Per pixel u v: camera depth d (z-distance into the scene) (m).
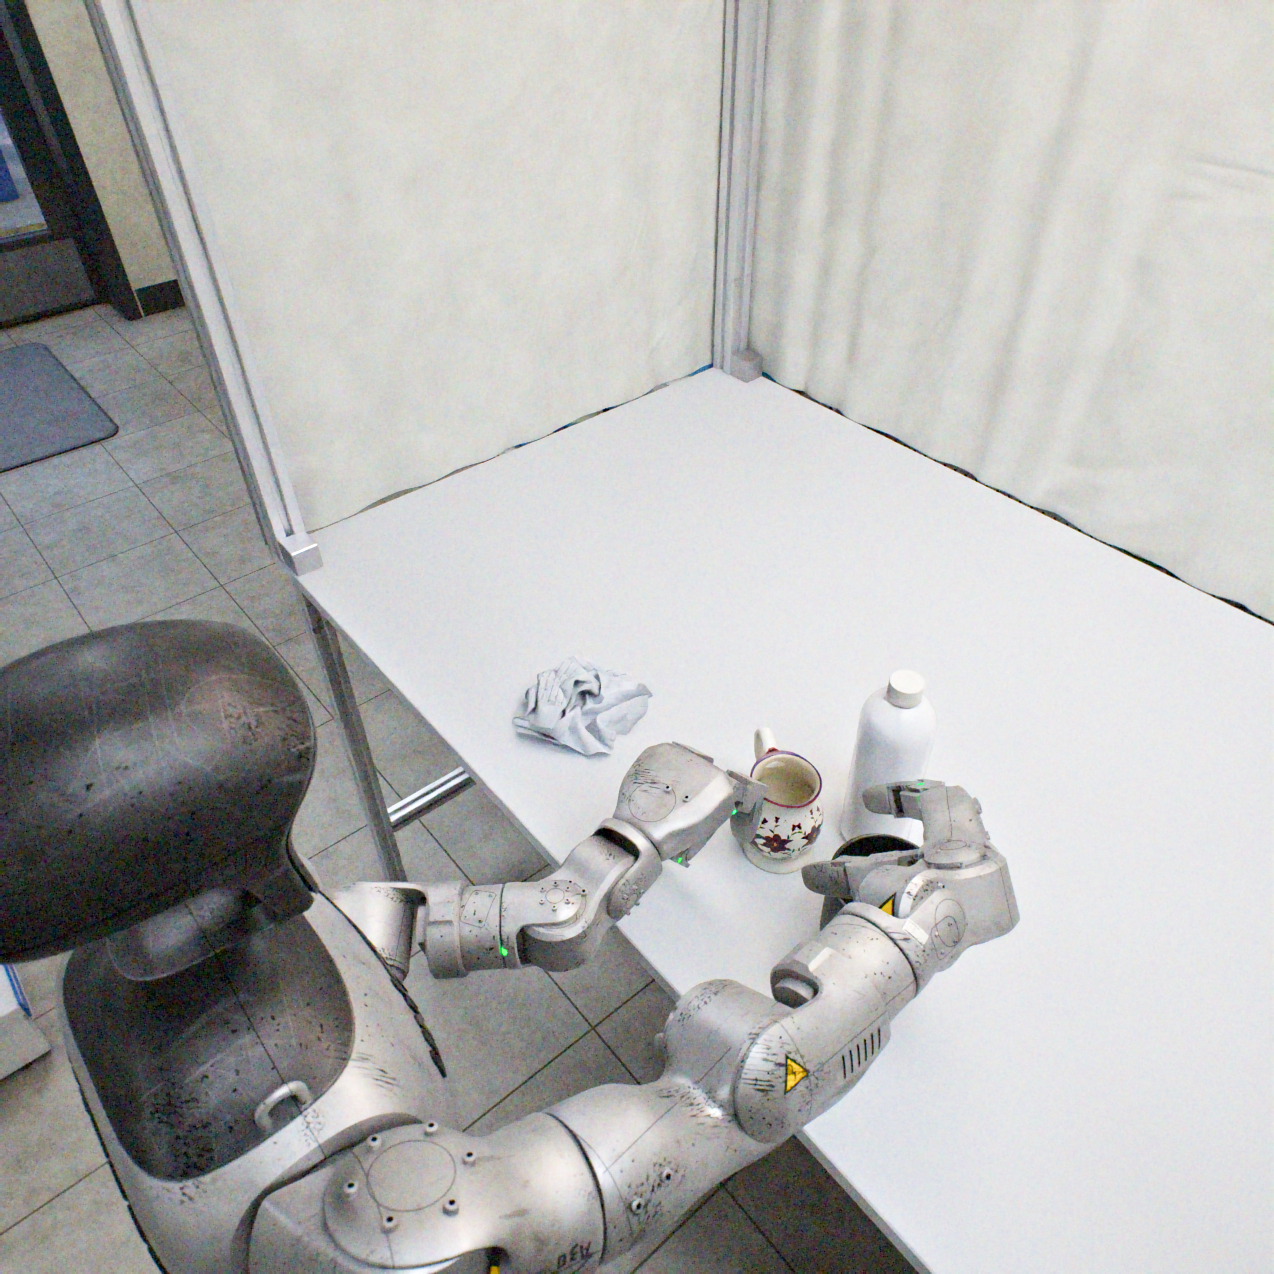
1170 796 0.973
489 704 1.084
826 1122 0.748
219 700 0.346
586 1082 1.556
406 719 2.151
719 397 1.592
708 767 0.782
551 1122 0.441
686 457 1.458
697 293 1.575
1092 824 0.949
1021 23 1.091
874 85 1.264
